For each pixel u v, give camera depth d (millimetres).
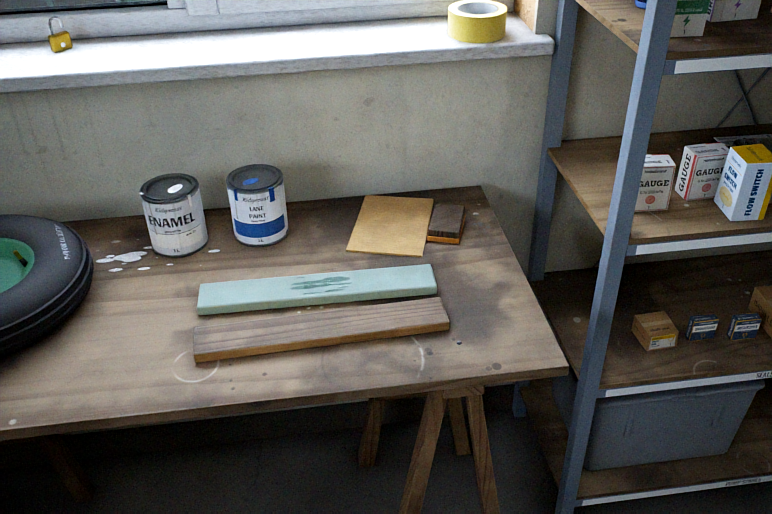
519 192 1720
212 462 2000
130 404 1137
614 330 1677
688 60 1146
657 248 1350
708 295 1773
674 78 1608
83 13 1510
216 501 1898
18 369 1204
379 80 1519
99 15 1512
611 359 1601
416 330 1248
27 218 1402
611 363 1591
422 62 1463
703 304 1746
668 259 1897
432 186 1678
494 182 1695
